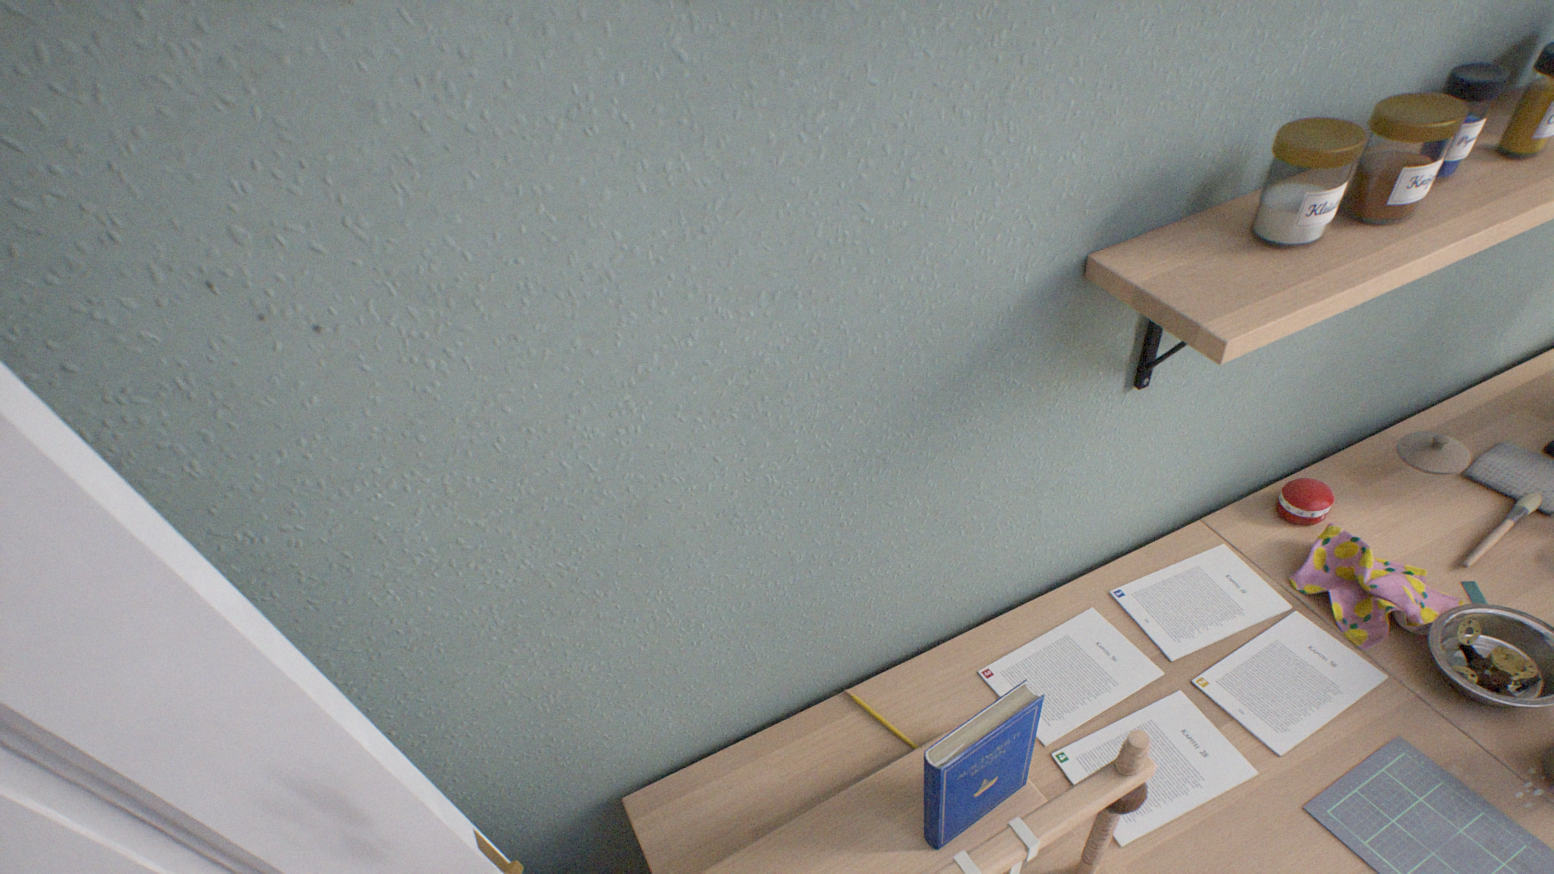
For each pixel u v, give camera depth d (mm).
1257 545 1248
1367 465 1333
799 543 939
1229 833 976
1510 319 1376
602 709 976
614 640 906
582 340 656
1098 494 1157
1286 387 1196
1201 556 1239
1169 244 838
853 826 979
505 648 840
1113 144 765
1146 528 1287
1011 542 1138
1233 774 1017
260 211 507
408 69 494
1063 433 1026
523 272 600
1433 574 1186
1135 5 683
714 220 639
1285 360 1146
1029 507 1101
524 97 529
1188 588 1203
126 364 529
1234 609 1173
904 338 806
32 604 426
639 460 760
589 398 693
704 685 1036
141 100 453
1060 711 1094
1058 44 674
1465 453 1209
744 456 814
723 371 736
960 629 1234
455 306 595
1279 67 796
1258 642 1134
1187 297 777
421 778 690
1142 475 1177
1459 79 799
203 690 503
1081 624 1179
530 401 671
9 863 535
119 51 437
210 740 530
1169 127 782
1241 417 1194
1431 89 915
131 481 576
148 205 483
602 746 1024
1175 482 1233
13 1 410
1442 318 1269
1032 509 1107
